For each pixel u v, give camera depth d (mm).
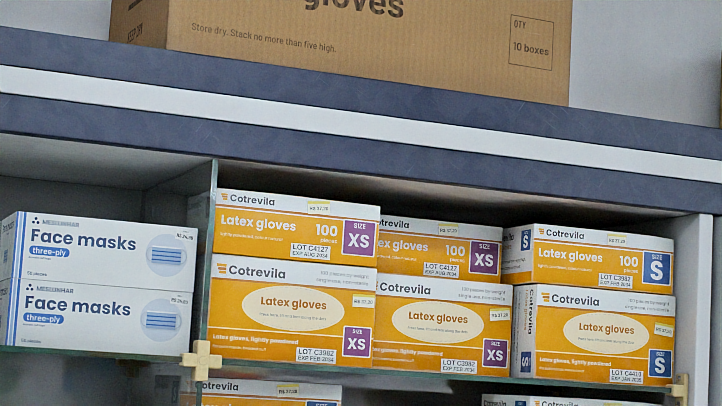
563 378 1707
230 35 1586
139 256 1531
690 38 2196
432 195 1736
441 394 1964
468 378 1982
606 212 1799
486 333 1725
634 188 1719
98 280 1513
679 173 1743
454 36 1699
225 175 1668
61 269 1500
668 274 1777
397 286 1689
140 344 1523
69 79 1477
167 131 1512
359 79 1599
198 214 1617
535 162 1672
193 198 1643
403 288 1691
